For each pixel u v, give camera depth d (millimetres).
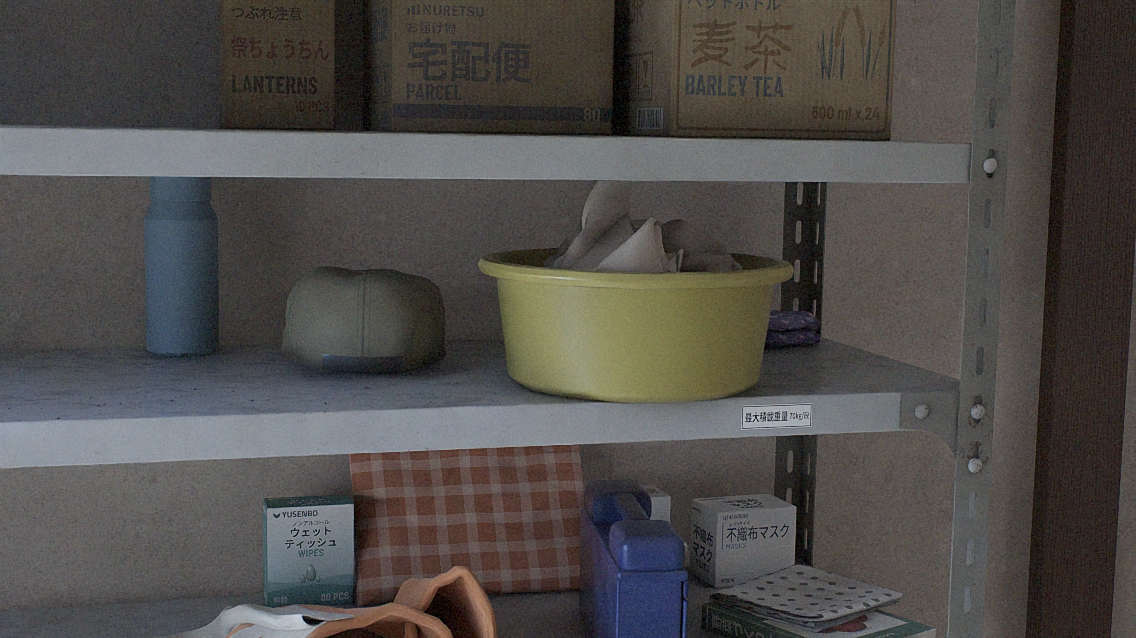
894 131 2076
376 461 1878
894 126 2075
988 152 1562
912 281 2111
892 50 1657
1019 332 2168
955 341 2141
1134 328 2220
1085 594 2211
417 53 1653
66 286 1803
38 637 1685
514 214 1943
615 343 1456
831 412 1548
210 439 1379
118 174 1329
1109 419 2186
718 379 1489
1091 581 2211
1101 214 2141
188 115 1817
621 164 1454
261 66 1688
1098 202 2138
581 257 1505
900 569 2161
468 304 1940
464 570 1563
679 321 1454
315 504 1801
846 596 1763
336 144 1378
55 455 1343
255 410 1403
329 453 1410
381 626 1594
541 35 1693
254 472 1891
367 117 1780
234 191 1843
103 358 1691
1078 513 2191
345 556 1813
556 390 1494
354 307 1575
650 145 1460
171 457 1371
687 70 1603
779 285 2056
